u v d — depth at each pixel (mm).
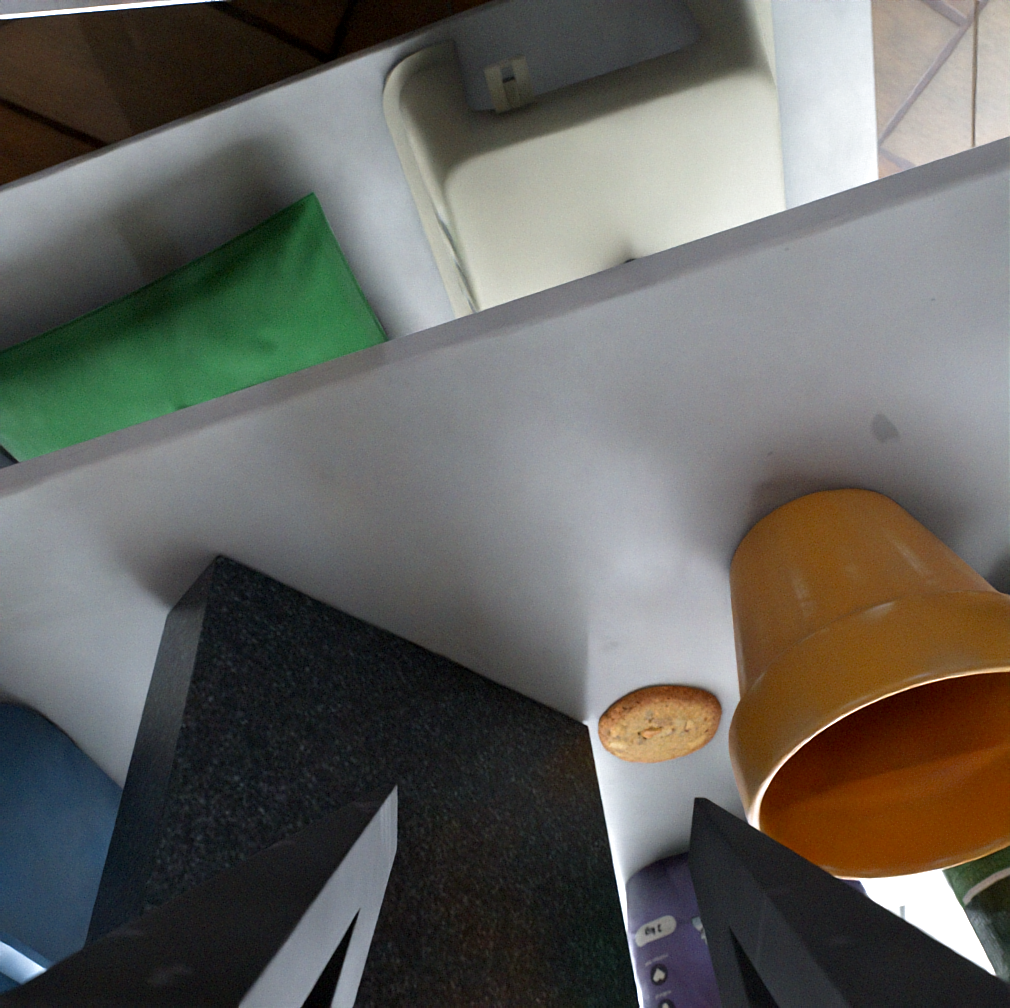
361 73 792
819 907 96
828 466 415
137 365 860
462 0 905
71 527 400
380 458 390
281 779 360
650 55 802
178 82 930
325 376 372
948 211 340
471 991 356
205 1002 76
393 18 910
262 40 912
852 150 873
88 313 867
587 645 481
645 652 489
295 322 848
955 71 990
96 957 81
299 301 841
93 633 444
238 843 330
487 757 449
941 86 999
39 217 847
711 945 118
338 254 850
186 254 882
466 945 368
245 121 809
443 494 406
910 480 425
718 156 714
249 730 364
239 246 829
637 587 456
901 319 368
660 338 364
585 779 490
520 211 728
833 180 891
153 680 403
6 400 885
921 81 994
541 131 692
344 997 108
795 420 397
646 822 601
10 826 414
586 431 391
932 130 1030
